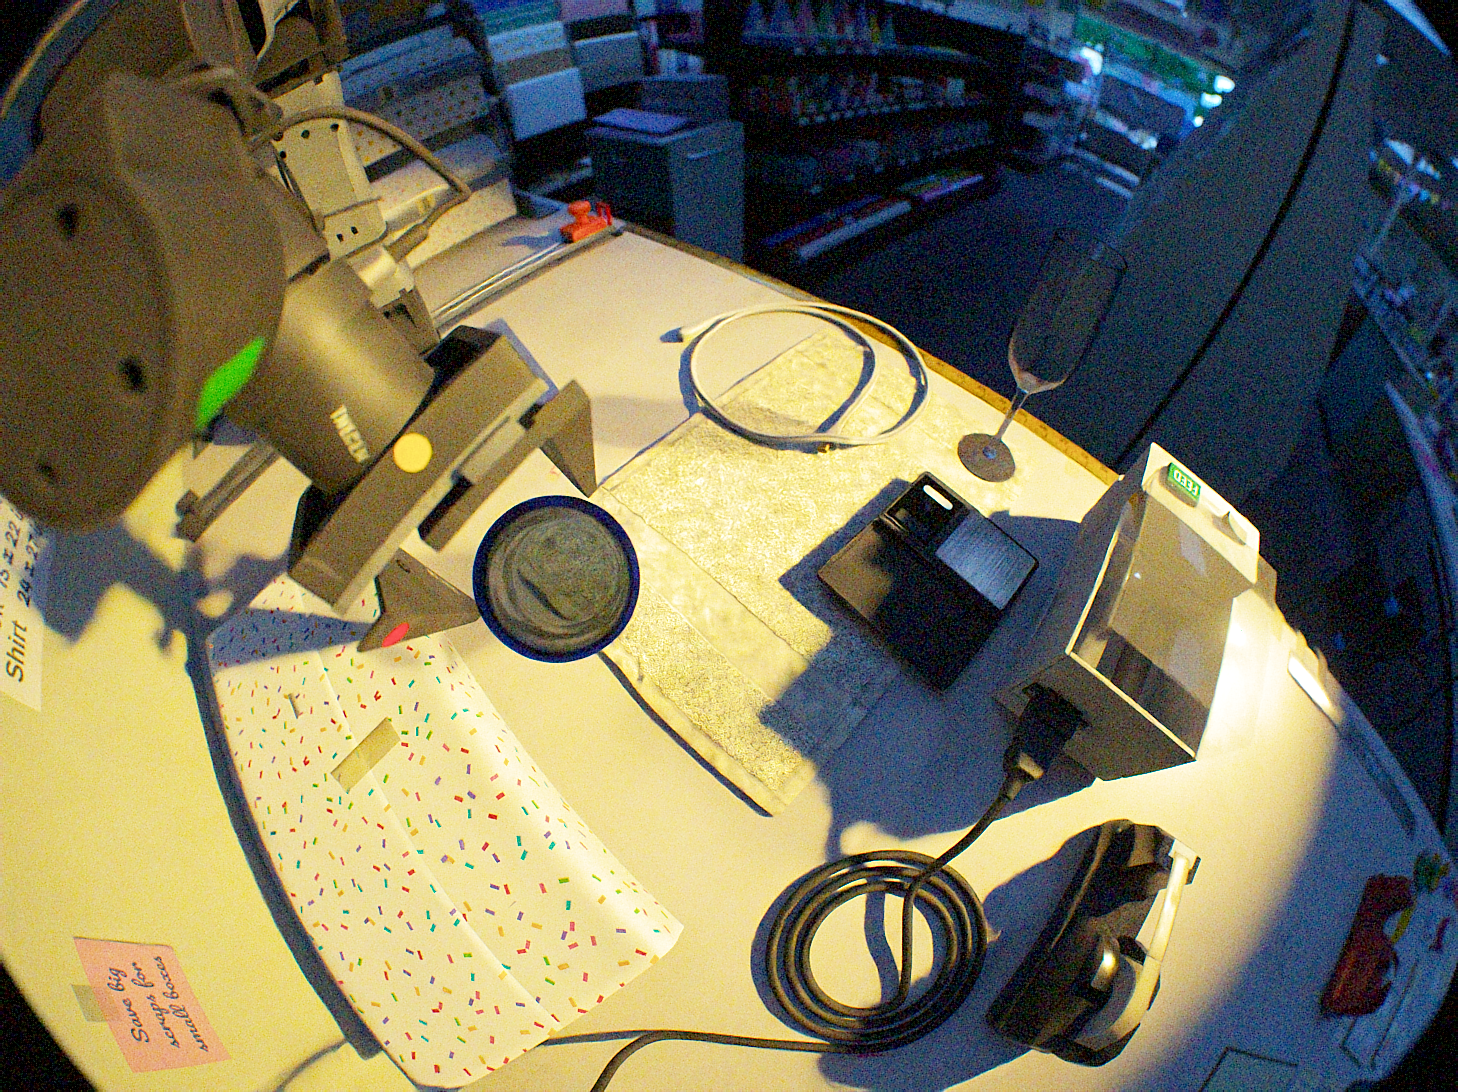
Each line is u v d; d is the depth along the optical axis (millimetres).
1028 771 224
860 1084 168
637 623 337
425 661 260
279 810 199
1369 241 2504
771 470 406
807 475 403
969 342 1947
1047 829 253
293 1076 78
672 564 361
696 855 259
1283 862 189
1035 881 235
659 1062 181
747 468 408
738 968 219
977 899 229
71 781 81
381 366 116
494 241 683
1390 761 191
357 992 144
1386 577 852
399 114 448
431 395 130
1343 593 1108
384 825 207
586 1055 180
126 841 102
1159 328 1023
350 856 194
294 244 87
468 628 337
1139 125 3873
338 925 167
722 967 220
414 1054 129
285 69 133
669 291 563
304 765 219
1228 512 236
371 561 127
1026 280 2306
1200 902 197
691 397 459
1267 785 233
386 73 393
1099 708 224
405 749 233
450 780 225
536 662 325
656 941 186
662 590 350
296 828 195
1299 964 120
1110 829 231
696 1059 183
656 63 2624
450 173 117
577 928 188
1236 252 712
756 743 293
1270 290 689
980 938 215
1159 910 204
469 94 503
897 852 251
